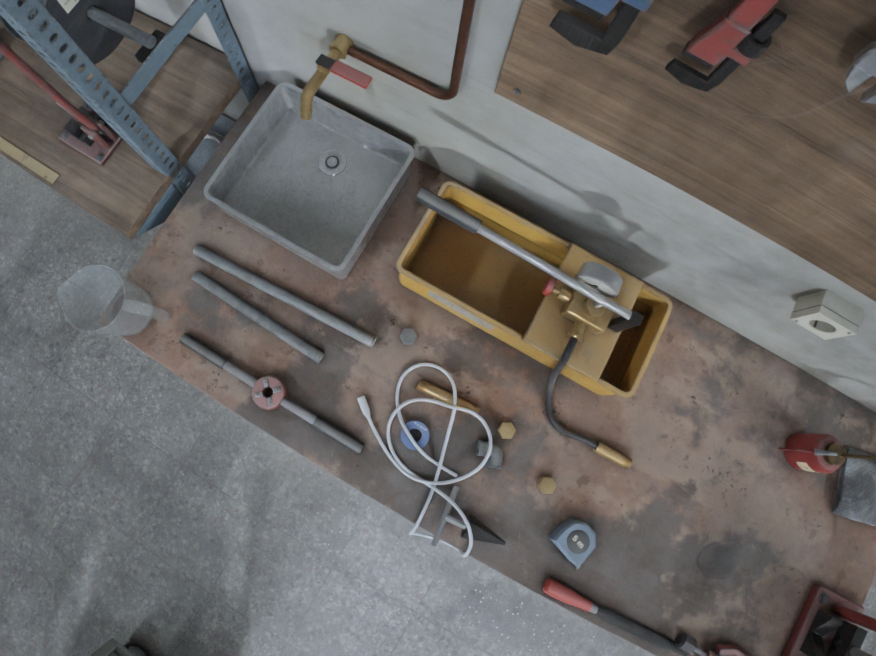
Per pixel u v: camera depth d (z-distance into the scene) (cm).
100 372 187.9
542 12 57.8
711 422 100.6
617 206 88.7
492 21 66.0
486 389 102.7
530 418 101.3
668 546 94.9
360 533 174.3
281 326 104.7
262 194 111.6
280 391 100.5
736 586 92.7
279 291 105.7
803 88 47.3
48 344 190.4
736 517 96.0
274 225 109.9
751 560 93.8
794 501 96.4
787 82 47.8
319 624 166.8
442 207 83.3
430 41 76.3
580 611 92.3
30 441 181.5
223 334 105.6
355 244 99.8
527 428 100.8
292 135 115.0
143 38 86.2
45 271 197.5
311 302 107.2
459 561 171.8
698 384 102.5
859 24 38.7
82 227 201.9
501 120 84.8
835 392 101.6
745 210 68.1
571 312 87.8
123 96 86.9
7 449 180.7
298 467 179.8
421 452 98.1
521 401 102.1
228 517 175.6
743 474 98.0
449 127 95.7
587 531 92.8
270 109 109.3
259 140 112.0
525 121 81.5
